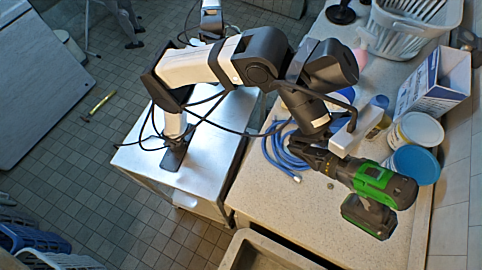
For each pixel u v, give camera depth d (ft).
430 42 3.740
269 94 6.969
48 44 5.531
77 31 8.137
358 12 4.130
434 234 2.307
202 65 1.231
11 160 5.800
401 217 2.499
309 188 2.666
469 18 3.396
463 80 2.492
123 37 8.296
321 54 0.967
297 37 8.116
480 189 2.015
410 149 2.469
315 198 2.612
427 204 2.400
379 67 3.511
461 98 2.368
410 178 1.139
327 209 2.553
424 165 2.381
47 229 5.287
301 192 2.647
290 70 1.053
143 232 5.217
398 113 2.976
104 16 8.832
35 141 6.157
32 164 6.050
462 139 2.486
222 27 2.453
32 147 6.285
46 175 5.900
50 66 5.763
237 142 2.829
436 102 2.530
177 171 2.669
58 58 5.860
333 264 2.620
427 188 2.482
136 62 7.703
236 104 3.096
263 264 3.354
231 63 1.102
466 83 2.423
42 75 5.679
